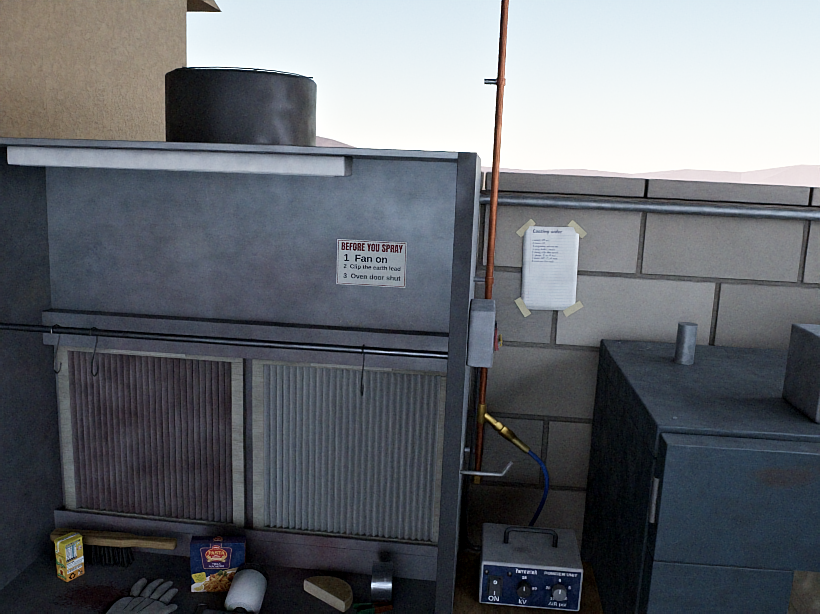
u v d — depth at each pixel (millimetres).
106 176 1822
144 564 1892
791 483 1183
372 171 1752
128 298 1874
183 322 1822
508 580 1445
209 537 1790
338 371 1826
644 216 1865
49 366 1907
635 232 1870
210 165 1312
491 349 1261
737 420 1289
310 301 1825
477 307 1274
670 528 1218
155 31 2650
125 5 2419
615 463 1596
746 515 1201
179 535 1932
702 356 1749
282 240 1805
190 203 1812
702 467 1194
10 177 1700
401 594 1812
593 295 1909
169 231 1831
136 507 1954
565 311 1923
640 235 1874
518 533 1563
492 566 1444
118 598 1737
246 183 1789
